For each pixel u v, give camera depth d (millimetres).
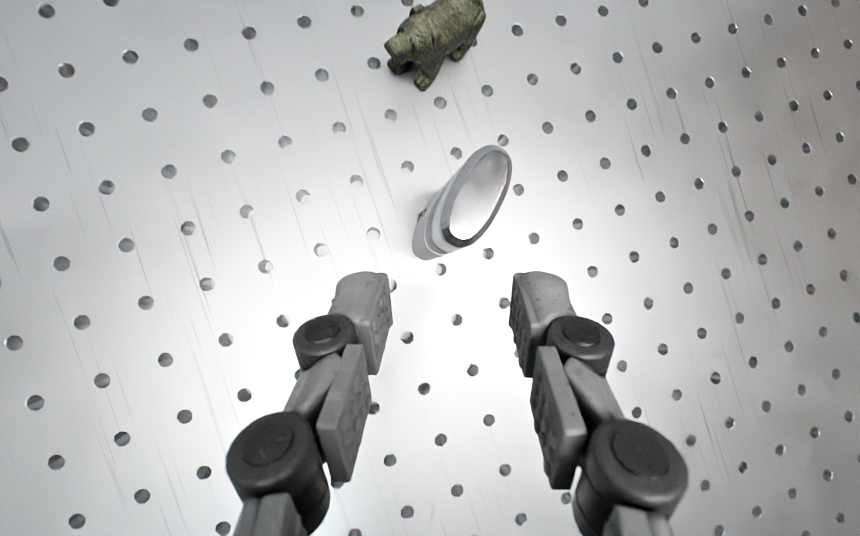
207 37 168
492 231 186
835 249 219
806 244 216
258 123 170
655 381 198
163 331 161
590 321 80
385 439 175
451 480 179
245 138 169
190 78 166
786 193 215
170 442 161
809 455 212
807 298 215
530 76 195
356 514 172
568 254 192
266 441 58
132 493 158
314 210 173
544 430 68
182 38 166
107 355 158
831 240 219
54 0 158
